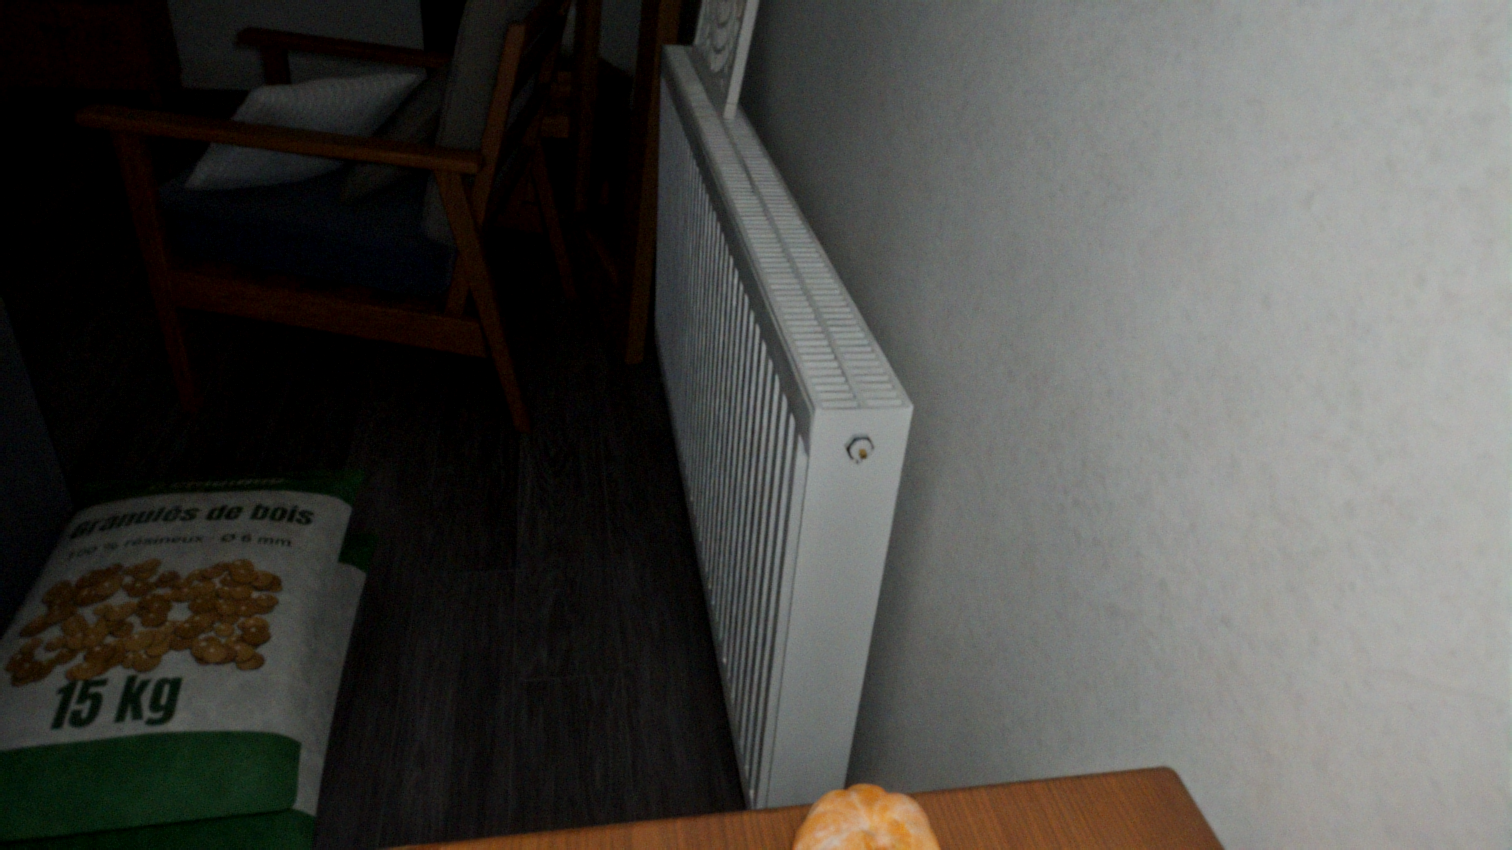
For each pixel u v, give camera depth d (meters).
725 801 1.300
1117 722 0.576
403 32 3.736
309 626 1.227
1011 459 0.702
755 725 1.079
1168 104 0.511
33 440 1.377
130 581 1.204
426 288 1.857
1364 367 0.391
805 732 0.983
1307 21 0.415
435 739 1.347
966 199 0.765
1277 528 0.442
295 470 1.818
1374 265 0.385
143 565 1.228
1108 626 0.583
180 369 1.895
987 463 0.742
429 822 1.243
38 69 3.335
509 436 1.961
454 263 1.914
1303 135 0.419
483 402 2.056
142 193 1.716
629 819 1.267
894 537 0.956
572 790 1.297
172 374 2.056
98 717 1.062
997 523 0.728
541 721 1.386
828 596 0.892
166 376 2.048
